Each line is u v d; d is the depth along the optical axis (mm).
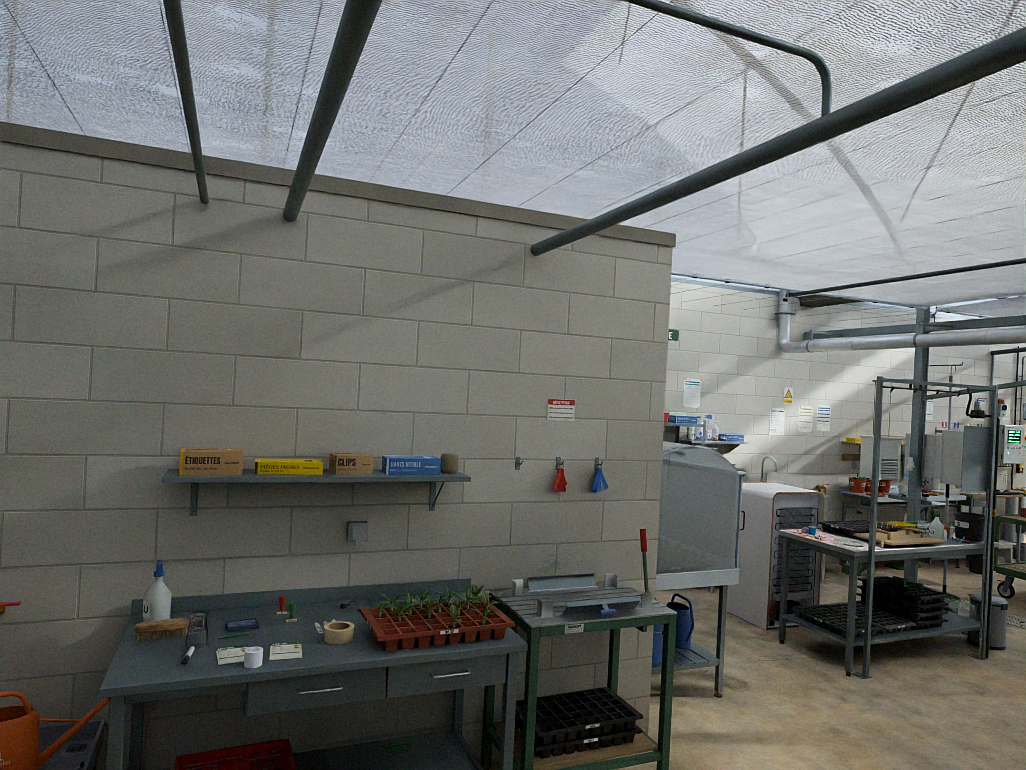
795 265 4746
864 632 4535
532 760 2735
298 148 2899
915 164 2715
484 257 3199
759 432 7315
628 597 2957
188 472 2550
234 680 2153
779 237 4004
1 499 2485
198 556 2743
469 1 1727
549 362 3340
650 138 2581
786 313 7219
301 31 1916
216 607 2741
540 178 3129
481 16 1797
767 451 7362
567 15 1760
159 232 2671
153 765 2692
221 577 2778
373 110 2434
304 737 2915
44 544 2539
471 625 2584
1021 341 5041
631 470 3533
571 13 1750
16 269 2492
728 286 7216
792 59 1934
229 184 2766
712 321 7049
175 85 2329
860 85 2066
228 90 2325
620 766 2903
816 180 2948
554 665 3377
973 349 8650
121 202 2619
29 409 2514
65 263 2551
